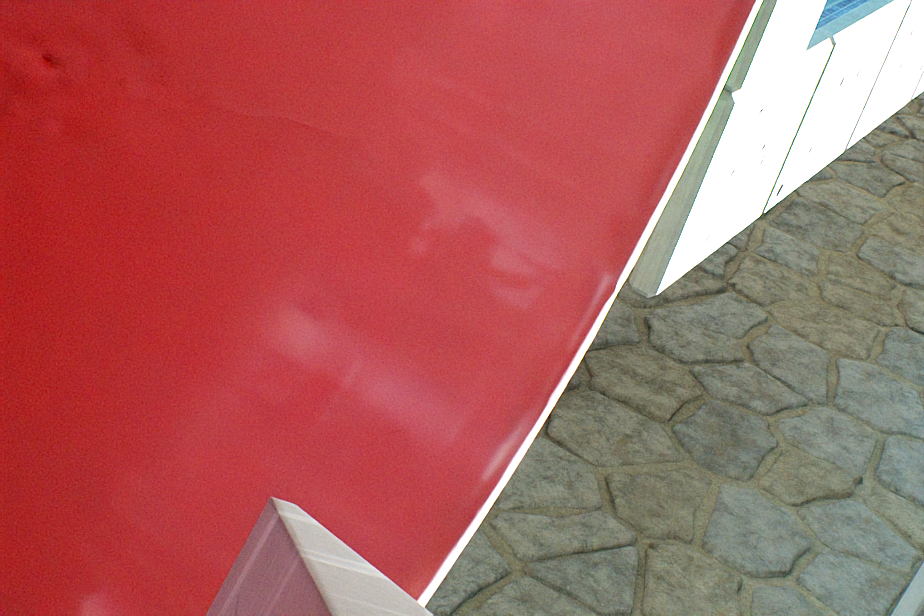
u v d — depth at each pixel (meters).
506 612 3.495
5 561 0.331
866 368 4.941
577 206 0.372
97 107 0.367
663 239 3.236
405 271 0.371
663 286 3.296
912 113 7.043
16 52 0.365
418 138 0.373
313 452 0.359
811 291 5.286
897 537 4.217
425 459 0.362
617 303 4.791
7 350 0.351
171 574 0.342
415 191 0.373
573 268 0.371
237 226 0.369
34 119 0.364
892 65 4.299
